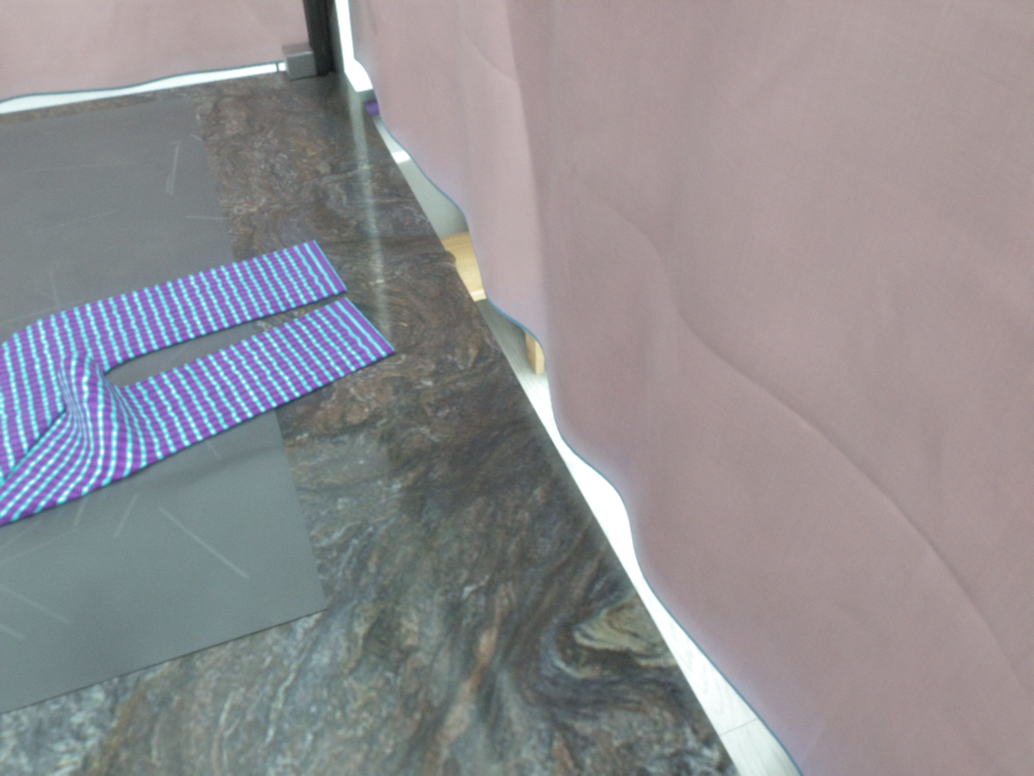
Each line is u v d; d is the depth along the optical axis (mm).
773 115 271
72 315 632
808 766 397
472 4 530
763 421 337
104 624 458
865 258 267
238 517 509
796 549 350
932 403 261
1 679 436
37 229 715
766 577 376
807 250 284
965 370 245
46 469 528
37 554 489
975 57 214
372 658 447
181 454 543
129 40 870
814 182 270
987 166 220
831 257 277
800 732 395
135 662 443
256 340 614
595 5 376
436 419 568
